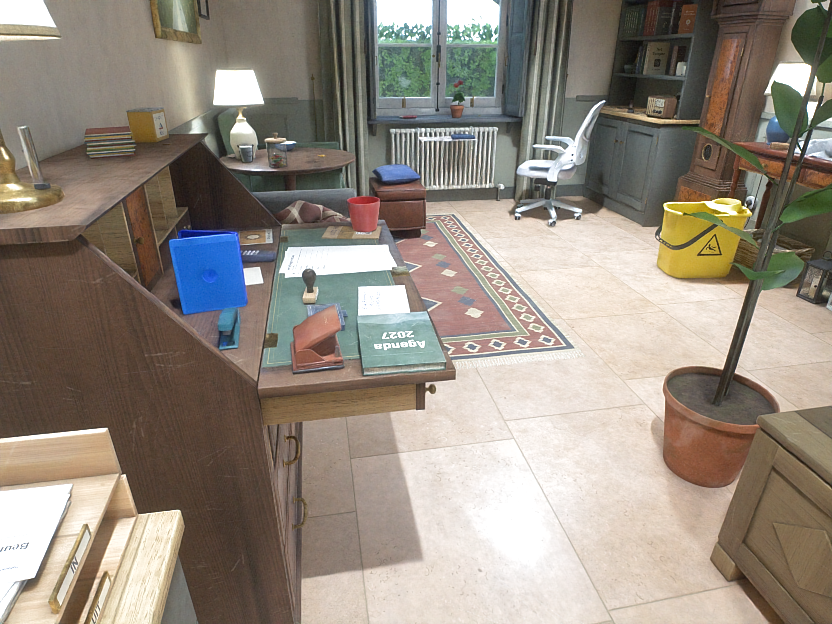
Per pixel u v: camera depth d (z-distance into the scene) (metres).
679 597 1.361
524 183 5.002
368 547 1.506
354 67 4.310
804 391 2.218
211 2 3.759
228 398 0.892
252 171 2.745
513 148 5.086
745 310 1.507
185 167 1.630
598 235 4.192
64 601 0.424
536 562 1.461
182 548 1.015
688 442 1.667
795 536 1.172
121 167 1.116
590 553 1.488
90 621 0.458
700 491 1.702
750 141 3.653
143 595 0.502
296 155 3.164
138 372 0.842
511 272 3.456
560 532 1.555
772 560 1.248
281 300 1.220
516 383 2.275
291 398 0.941
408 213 3.972
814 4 3.138
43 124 1.280
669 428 1.737
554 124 4.778
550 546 1.510
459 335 2.656
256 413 0.915
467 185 5.064
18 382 0.812
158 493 0.949
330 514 1.616
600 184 5.028
